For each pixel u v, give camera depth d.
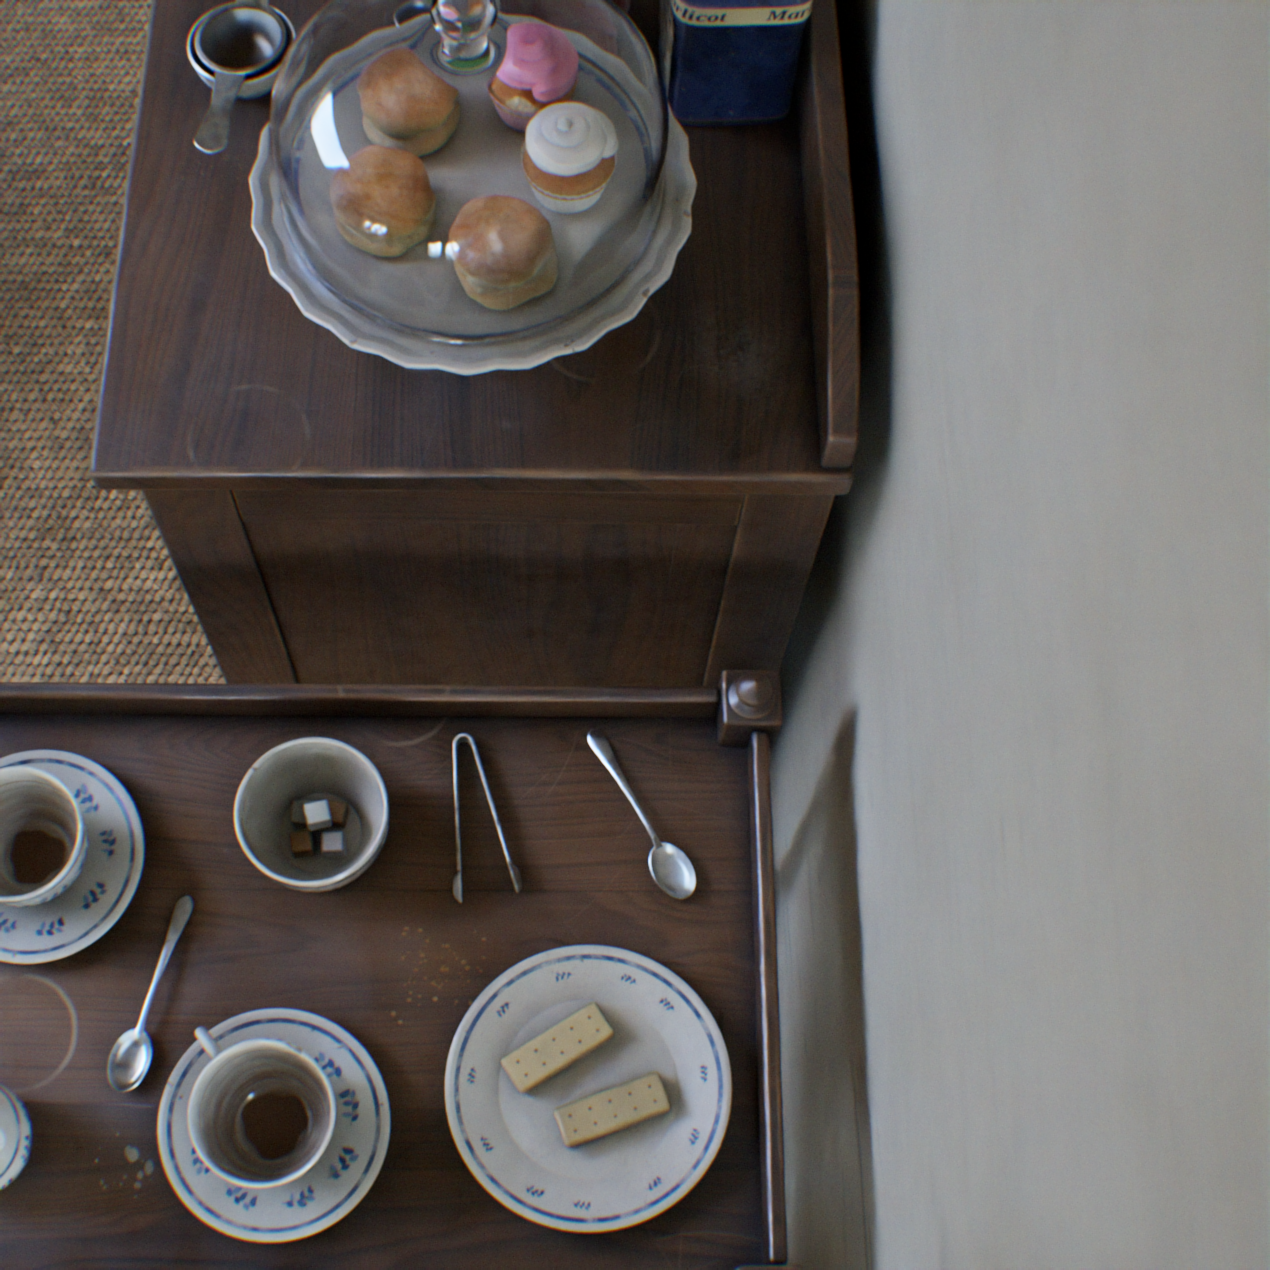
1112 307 0.678
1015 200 0.822
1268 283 0.525
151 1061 1.167
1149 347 0.635
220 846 1.224
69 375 2.155
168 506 1.205
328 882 1.159
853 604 1.271
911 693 1.064
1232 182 0.552
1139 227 0.645
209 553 1.273
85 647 2.023
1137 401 0.649
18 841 1.207
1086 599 0.714
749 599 1.356
